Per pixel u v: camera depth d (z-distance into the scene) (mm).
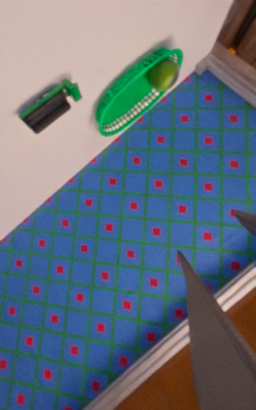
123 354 514
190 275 103
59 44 248
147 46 367
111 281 548
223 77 577
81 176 612
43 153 412
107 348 522
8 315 580
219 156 554
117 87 379
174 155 575
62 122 374
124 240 560
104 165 606
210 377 64
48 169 479
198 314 83
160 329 509
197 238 529
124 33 306
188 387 1344
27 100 281
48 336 552
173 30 383
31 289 581
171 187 562
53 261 584
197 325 79
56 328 552
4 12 188
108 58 324
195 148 568
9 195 450
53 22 224
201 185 549
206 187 546
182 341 471
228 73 558
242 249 507
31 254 598
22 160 382
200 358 70
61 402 521
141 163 588
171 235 541
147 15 310
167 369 1525
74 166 568
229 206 529
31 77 257
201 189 548
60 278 572
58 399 523
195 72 606
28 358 551
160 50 404
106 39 291
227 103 574
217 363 66
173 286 520
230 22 1453
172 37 399
